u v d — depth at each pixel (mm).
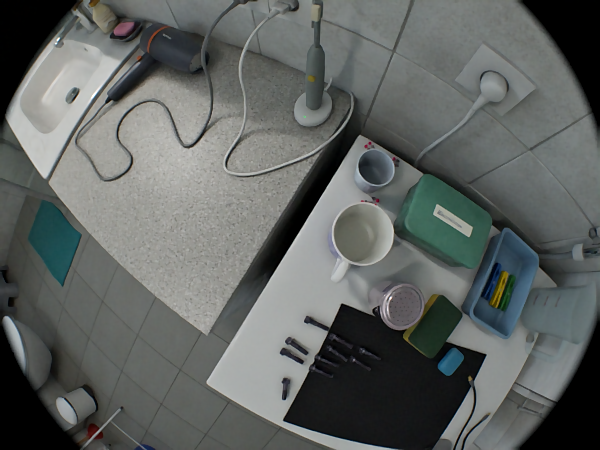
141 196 461
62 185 471
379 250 390
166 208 457
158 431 1156
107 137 483
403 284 353
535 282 433
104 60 507
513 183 394
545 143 265
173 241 449
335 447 399
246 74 493
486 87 244
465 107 333
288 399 417
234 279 439
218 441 1155
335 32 348
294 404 412
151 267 443
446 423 395
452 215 381
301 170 462
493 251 411
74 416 910
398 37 295
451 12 206
